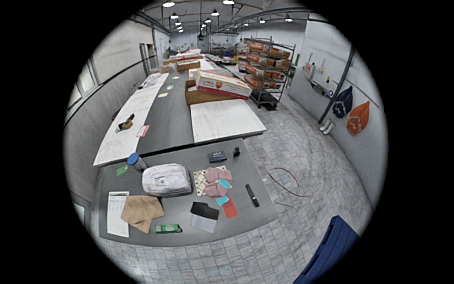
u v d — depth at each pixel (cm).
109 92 171.1
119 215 40.0
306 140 206.9
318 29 118.1
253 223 47.5
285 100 319.4
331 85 180.7
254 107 271.0
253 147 188.4
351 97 131.6
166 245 36.8
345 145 183.3
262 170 161.2
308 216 112.5
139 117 99.4
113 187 50.6
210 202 54.2
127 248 68.9
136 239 34.5
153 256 73.8
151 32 355.6
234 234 44.0
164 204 50.9
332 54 132.0
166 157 70.2
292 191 139.0
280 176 154.9
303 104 300.4
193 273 68.8
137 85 333.4
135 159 52.1
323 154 184.1
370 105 90.7
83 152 93.8
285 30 425.0
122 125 89.0
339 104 167.5
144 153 71.2
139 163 54.9
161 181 46.1
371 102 85.7
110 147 71.9
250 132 88.7
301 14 181.5
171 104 113.7
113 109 197.9
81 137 90.2
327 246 66.7
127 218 40.4
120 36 130.2
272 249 90.2
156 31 409.6
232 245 96.4
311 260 67.0
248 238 101.8
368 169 114.1
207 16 455.4
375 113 82.4
